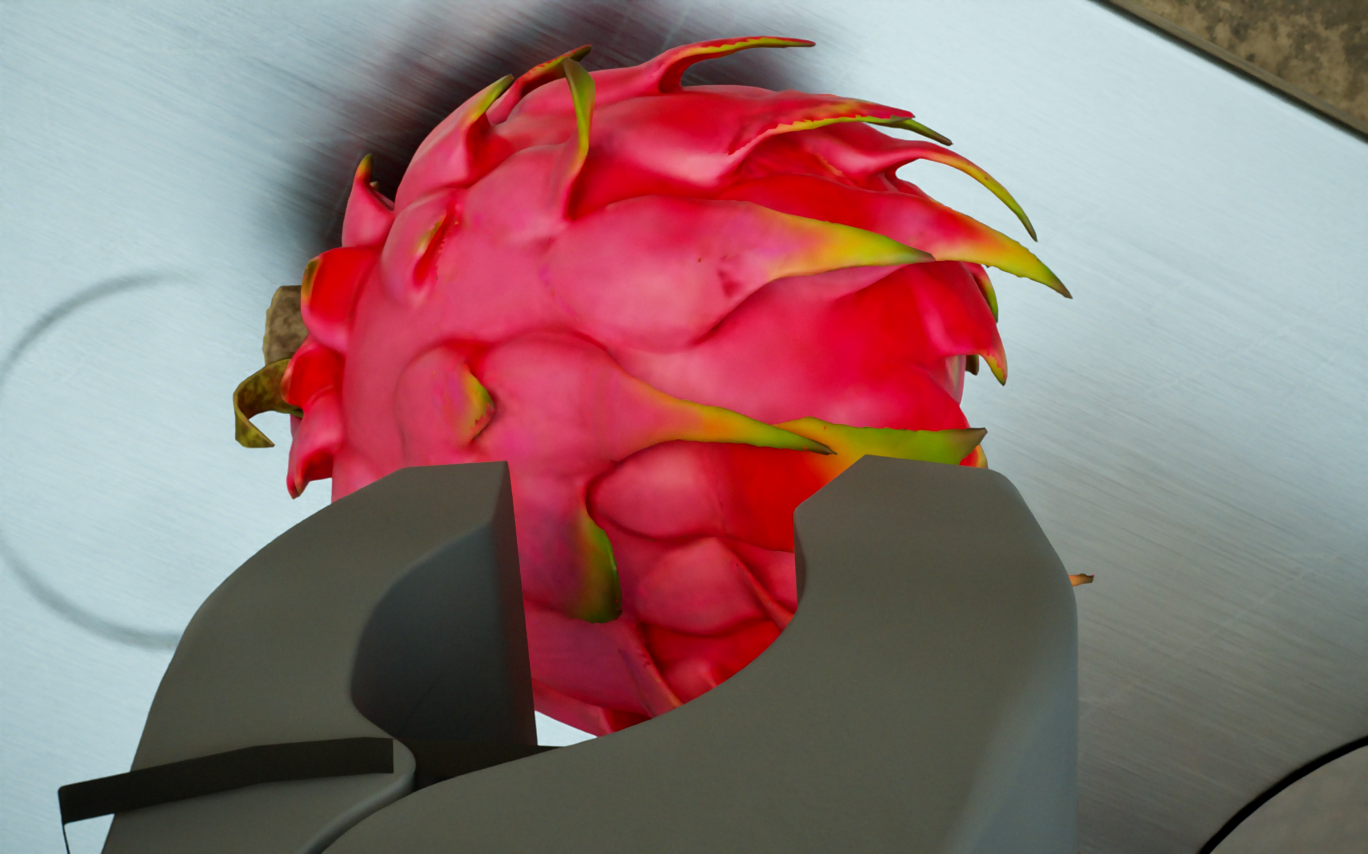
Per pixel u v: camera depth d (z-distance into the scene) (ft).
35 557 1.358
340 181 1.316
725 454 1.054
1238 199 1.386
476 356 1.086
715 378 1.077
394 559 0.823
